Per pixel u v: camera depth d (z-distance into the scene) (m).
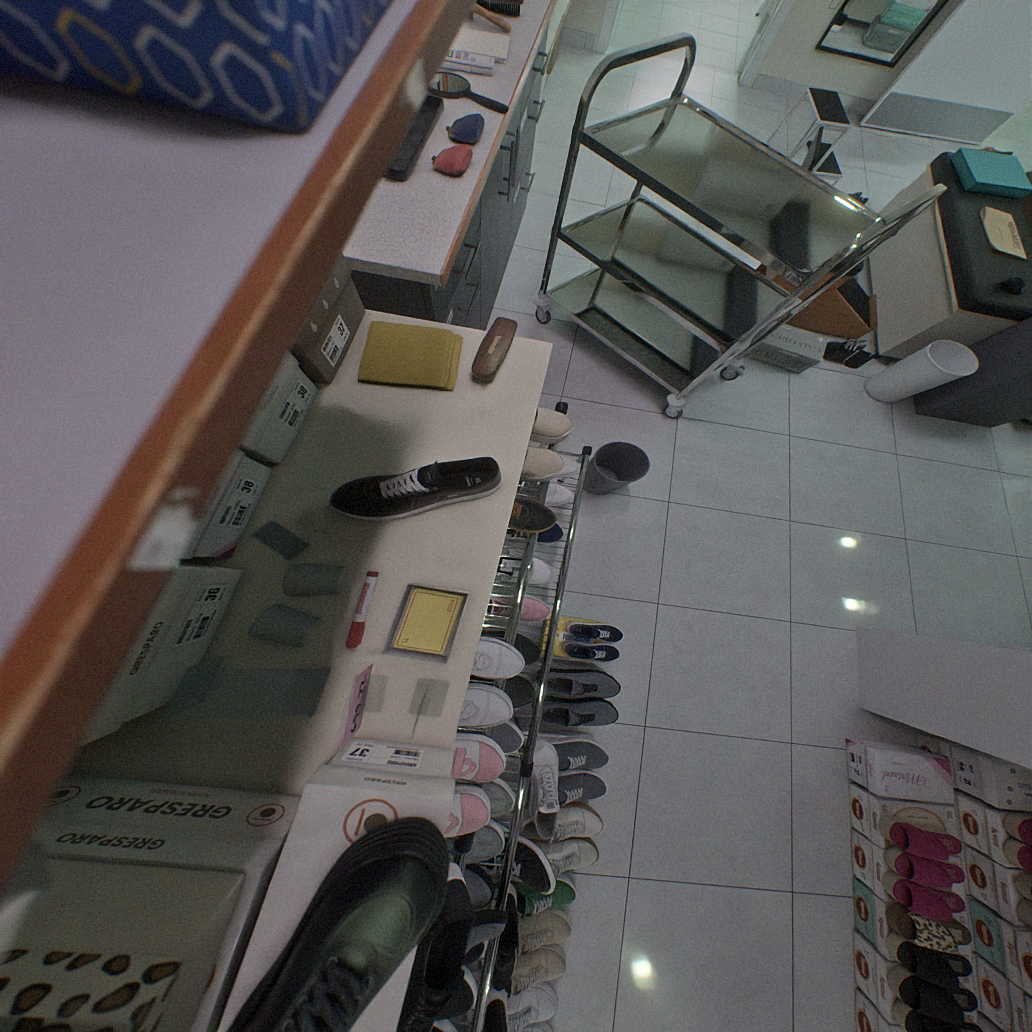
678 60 2.649
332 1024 0.245
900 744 1.391
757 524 1.609
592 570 1.469
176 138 0.122
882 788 1.241
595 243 1.337
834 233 1.022
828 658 1.465
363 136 0.125
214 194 0.116
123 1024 0.219
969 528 1.720
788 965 1.159
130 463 0.084
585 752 1.121
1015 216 1.744
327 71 0.129
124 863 0.324
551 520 0.764
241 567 0.513
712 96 2.559
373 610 0.515
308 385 0.573
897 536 1.666
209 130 0.124
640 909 1.162
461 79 0.875
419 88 0.151
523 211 1.828
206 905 0.296
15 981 0.230
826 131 2.580
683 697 1.364
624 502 1.572
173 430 0.087
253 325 0.099
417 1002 0.457
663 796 1.261
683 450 1.681
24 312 0.098
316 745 0.461
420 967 0.475
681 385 1.566
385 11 0.155
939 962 1.054
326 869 0.340
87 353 0.096
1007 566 1.681
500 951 0.952
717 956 1.147
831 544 1.618
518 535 0.964
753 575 1.536
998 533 1.729
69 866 0.314
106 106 0.122
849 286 1.825
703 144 1.080
